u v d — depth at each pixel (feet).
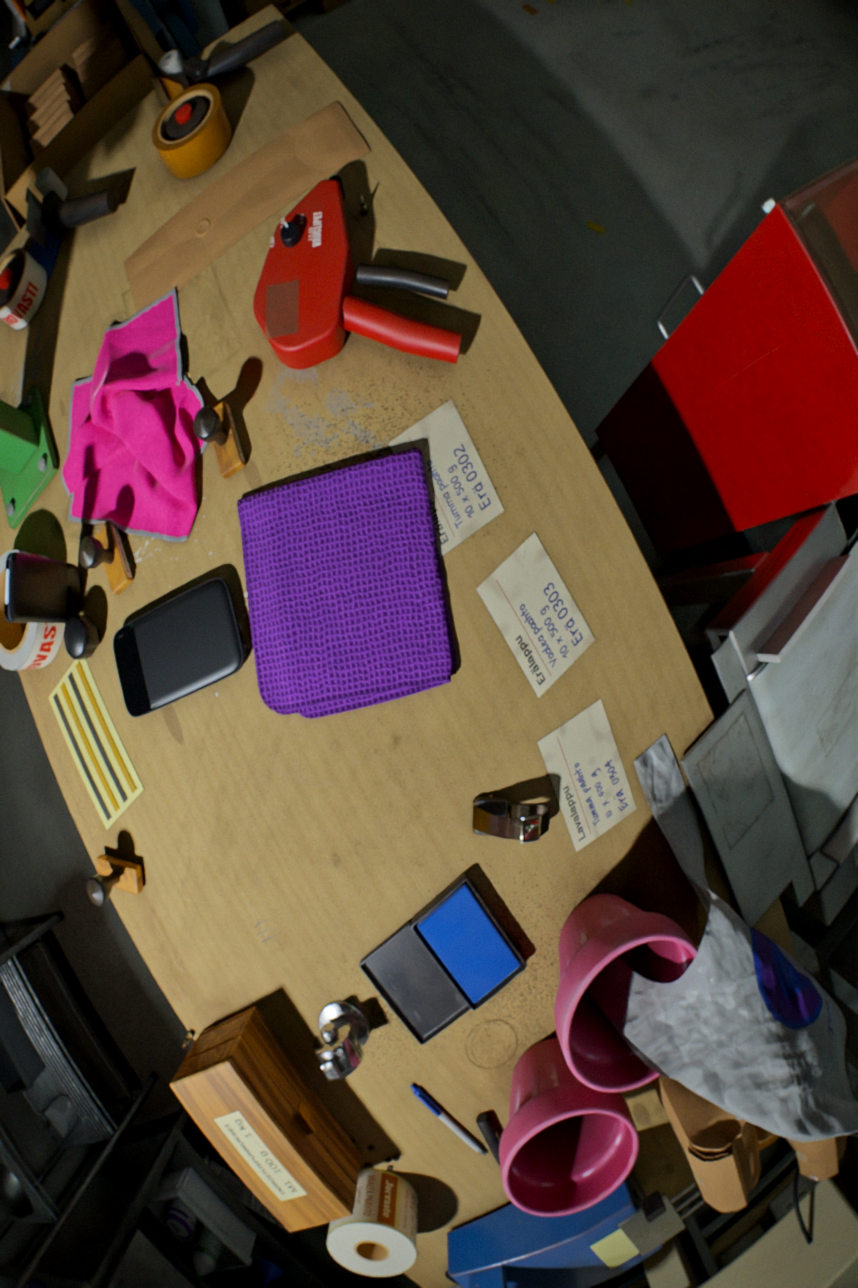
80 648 1.384
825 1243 0.751
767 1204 3.375
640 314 4.421
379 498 1.481
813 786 1.443
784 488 1.704
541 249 4.439
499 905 1.484
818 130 4.555
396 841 1.491
